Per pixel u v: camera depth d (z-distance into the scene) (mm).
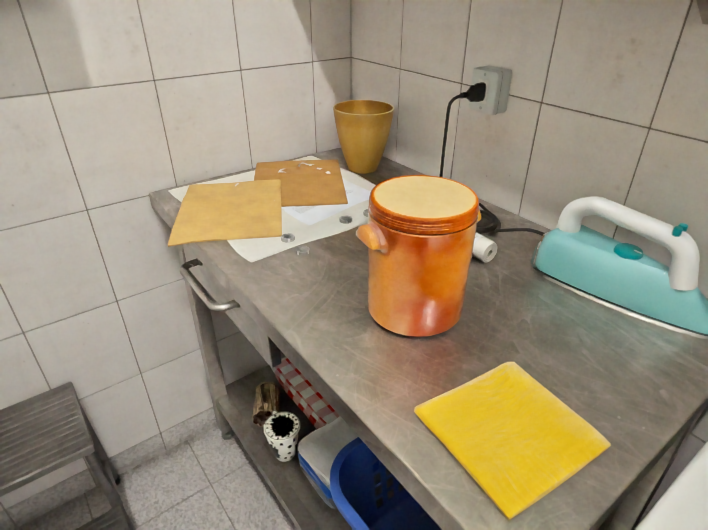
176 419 1491
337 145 1414
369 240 615
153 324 1296
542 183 961
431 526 1117
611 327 713
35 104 929
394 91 1219
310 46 1226
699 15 673
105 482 1088
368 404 584
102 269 1147
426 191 653
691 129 725
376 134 1138
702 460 534
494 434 542
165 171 1138
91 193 1059
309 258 869
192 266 1046
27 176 972
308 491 1192
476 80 959
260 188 1115
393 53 1178
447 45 1039
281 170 1219
